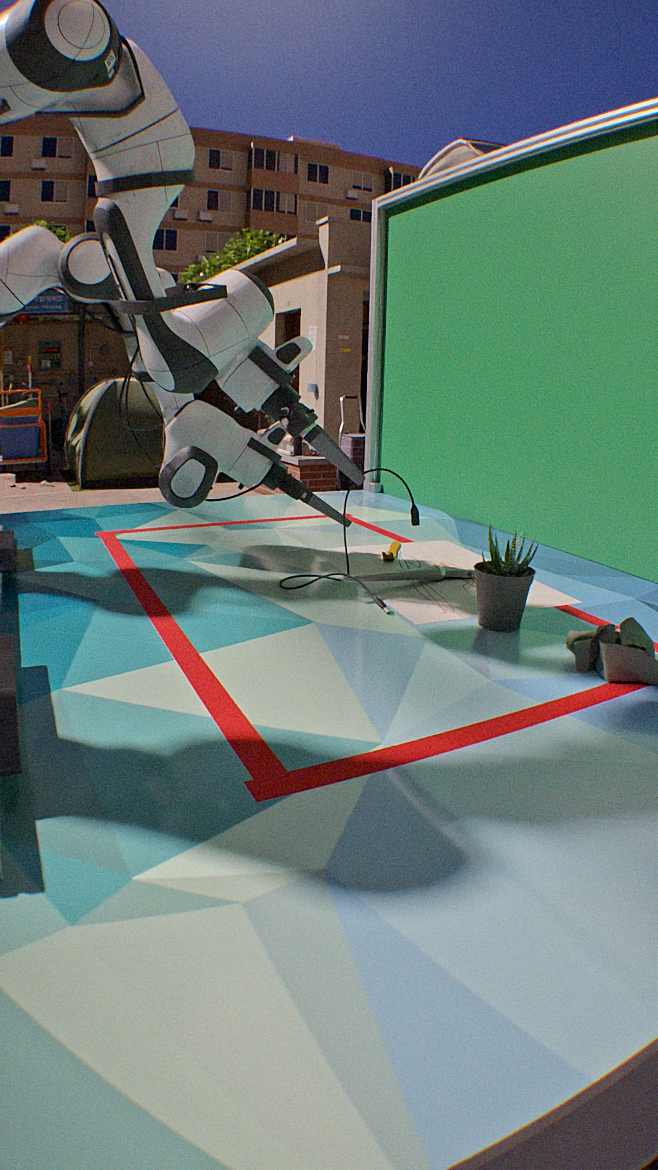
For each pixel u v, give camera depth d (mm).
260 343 854
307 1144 222
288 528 1426
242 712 628
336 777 524
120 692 657
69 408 11360
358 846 439
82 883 385
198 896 384
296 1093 249
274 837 447
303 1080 257
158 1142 217
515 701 659
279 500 1757
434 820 469
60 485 6539
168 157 598
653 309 1013
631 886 385
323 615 902
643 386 1062
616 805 477
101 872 398
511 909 374
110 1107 232
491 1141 220
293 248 7479
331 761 548
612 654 686
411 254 1649
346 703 653
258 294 758
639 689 681
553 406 1271
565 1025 282
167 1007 296
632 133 963
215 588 1005
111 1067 255
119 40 486
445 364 1582
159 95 559
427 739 585
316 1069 264
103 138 566
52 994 294
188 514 1551
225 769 531
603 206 1064
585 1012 289
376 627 862
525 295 1296
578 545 1252
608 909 366
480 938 351
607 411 1146
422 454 1718
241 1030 286
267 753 558
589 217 1100
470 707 647
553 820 464
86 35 426
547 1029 281
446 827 460
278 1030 287
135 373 1037
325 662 750
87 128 560
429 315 1615
